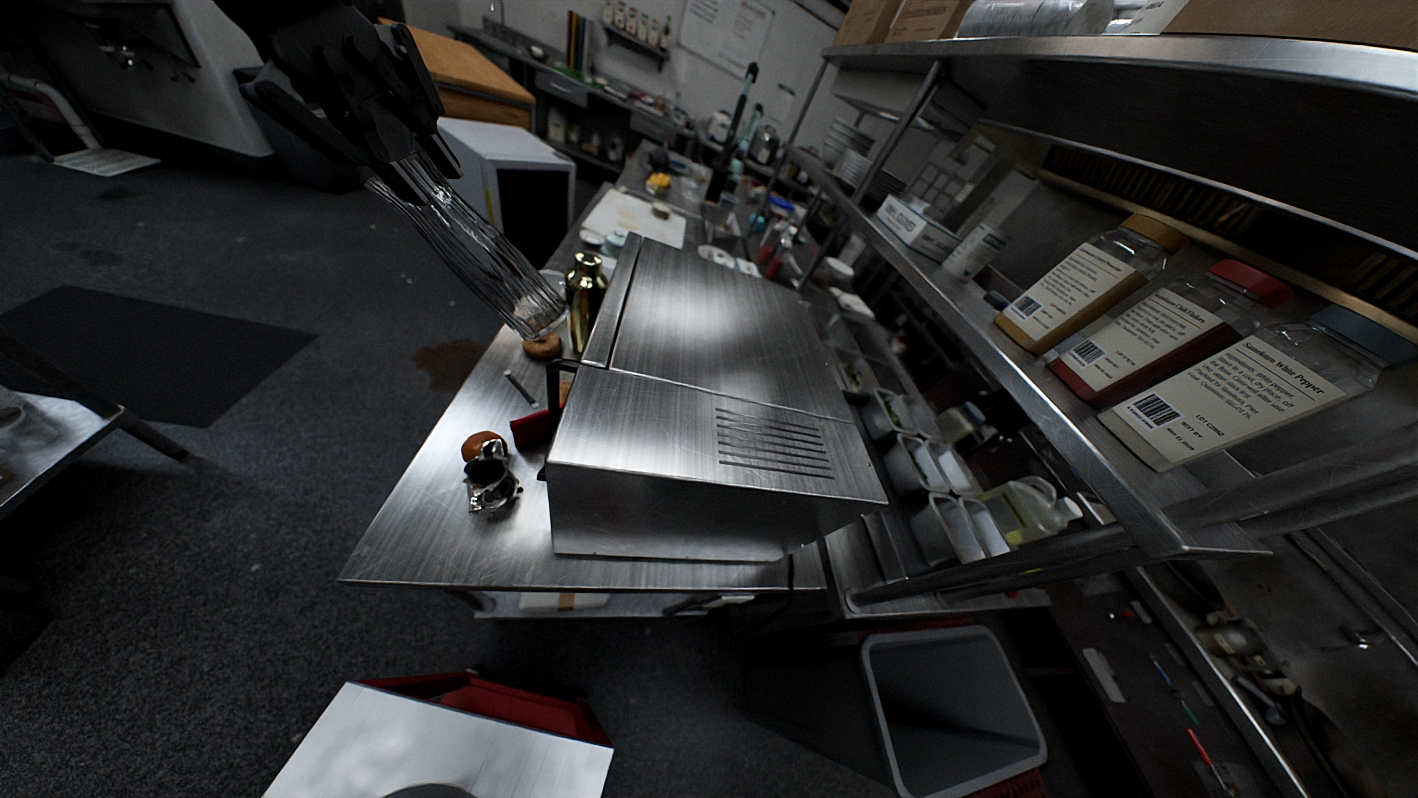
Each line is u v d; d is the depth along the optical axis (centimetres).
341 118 22.4
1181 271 193.4
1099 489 30.9
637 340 39.0
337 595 92.3
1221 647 115.4
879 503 37.0
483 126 152.0
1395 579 114.1
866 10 97.7
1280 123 27.8
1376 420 125.3
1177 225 187.0
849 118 386.2
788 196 390.5
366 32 21.6
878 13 89.5
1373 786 92.7
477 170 137.5
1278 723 101.3
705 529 40.6
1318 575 128.9
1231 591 150.8
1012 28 53.0
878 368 145.1
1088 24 45.9
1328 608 124.7
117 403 97.2
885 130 396.9
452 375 152.0
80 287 112.6
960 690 87.1
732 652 54.6
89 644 68.4
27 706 59.3
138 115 154.4
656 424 31.9
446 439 51.5
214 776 65.4
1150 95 36.6
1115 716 128.6
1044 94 52.6
